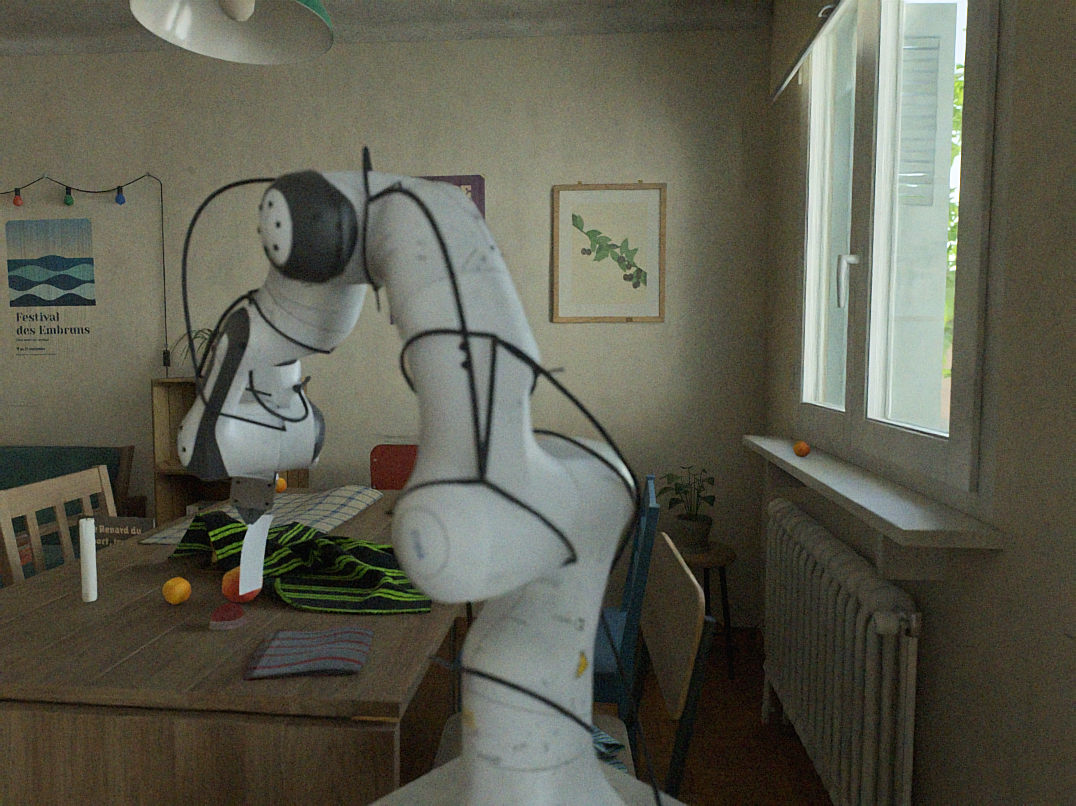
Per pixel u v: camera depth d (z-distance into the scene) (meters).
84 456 2.847
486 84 2.777
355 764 0.852
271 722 0.866
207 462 0.863
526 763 0.538
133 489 3.030
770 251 2.682
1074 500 0.957
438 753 1.277
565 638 0.555
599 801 0.557
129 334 2.985
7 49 2.946
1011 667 1.099
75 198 2.967
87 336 2.999
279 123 2.864
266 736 0.862
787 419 2.419
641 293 2.769
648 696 2.397
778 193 2.569
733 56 2.684
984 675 1.176
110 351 2.998
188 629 1.093
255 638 1.060
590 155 2.758
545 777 0.540
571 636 0.557
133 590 1.270
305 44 1.405
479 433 0.462
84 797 0.887
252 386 0.810
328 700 0.878
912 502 1.331
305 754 0.858
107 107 2.927
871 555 1.666
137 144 2.926
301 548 1.389
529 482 0.506
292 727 0.858
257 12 1.391
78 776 0.886
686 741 1.016
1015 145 1.101
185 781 0.873
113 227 2.960
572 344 2.814
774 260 2.619
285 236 0.611
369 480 2.929
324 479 2.947
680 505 2.816
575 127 2.756
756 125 2.693
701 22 2.683
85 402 3.024
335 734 0.853
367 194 0.600
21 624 1.111
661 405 2.797
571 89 2.748
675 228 2.747
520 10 2.672
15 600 1.218
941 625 1.324
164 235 2.941
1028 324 1.064
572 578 0.574
